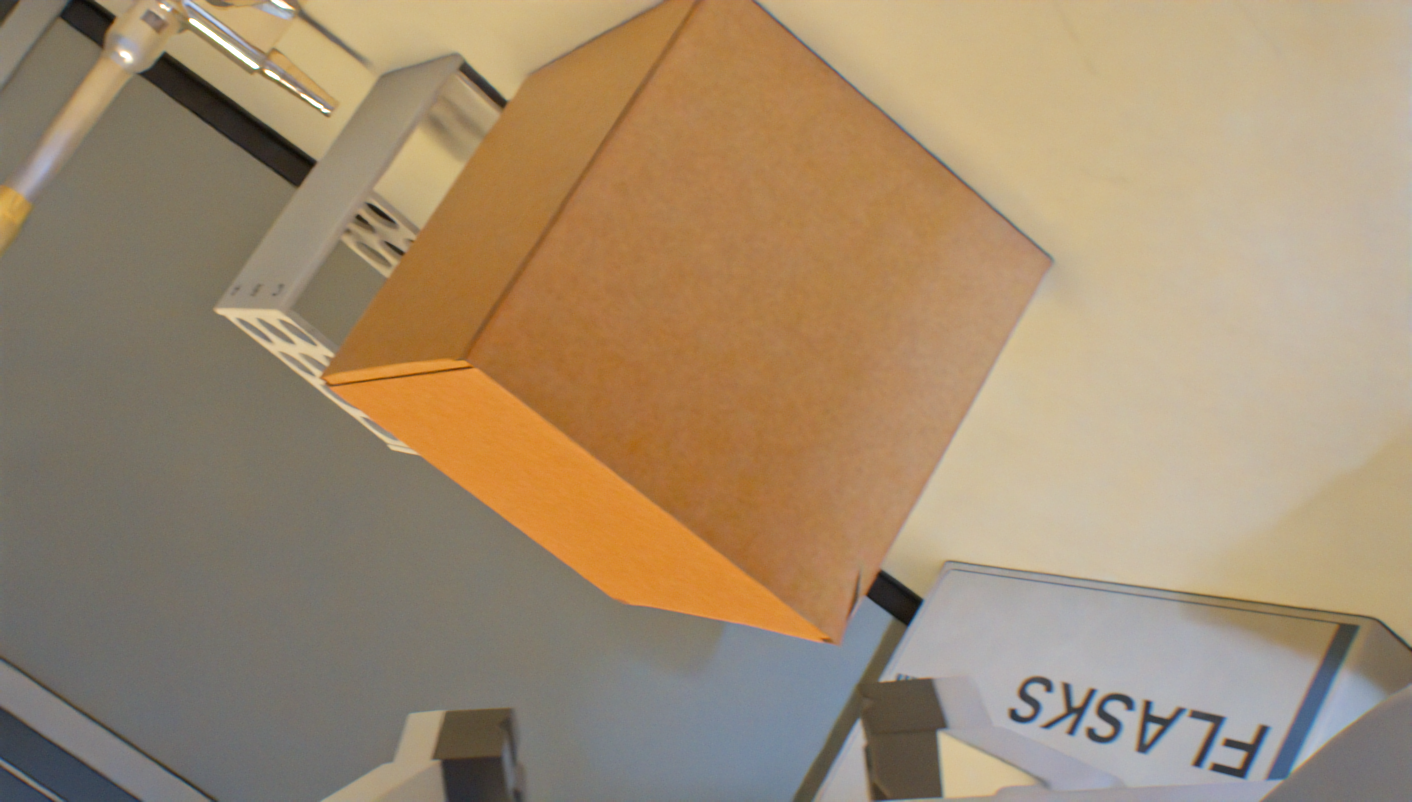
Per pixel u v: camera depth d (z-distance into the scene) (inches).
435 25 23.51
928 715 8.31
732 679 32.35
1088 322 20.05
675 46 17.87
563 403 17.15
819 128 18.37
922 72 17.57
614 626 31.97
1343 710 22.02
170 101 31.48
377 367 19.53
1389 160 14.60
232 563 30.51
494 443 19.14
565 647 31.70
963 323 18.80
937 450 18.57
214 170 31.48
